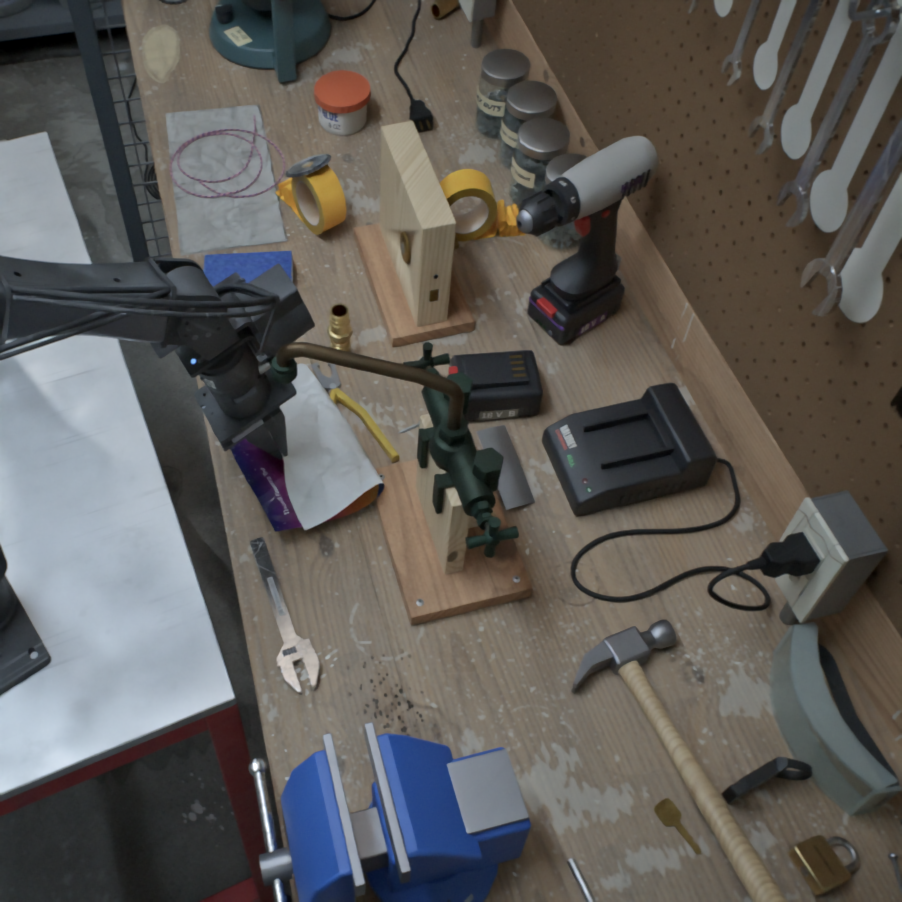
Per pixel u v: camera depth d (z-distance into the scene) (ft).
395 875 2.856
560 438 3.922
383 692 3.439
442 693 3.433
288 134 5.254
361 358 3.076
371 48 5.686
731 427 3.922
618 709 3.394
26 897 5.937
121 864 6.025
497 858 2.991
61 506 3.936
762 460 3.753
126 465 4.048
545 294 4.330
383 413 4.158
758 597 3.633
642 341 4.365
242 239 4.780
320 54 5.661
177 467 7.718
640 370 4.269
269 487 3.854
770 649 3.516
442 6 5.754
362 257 4.657
